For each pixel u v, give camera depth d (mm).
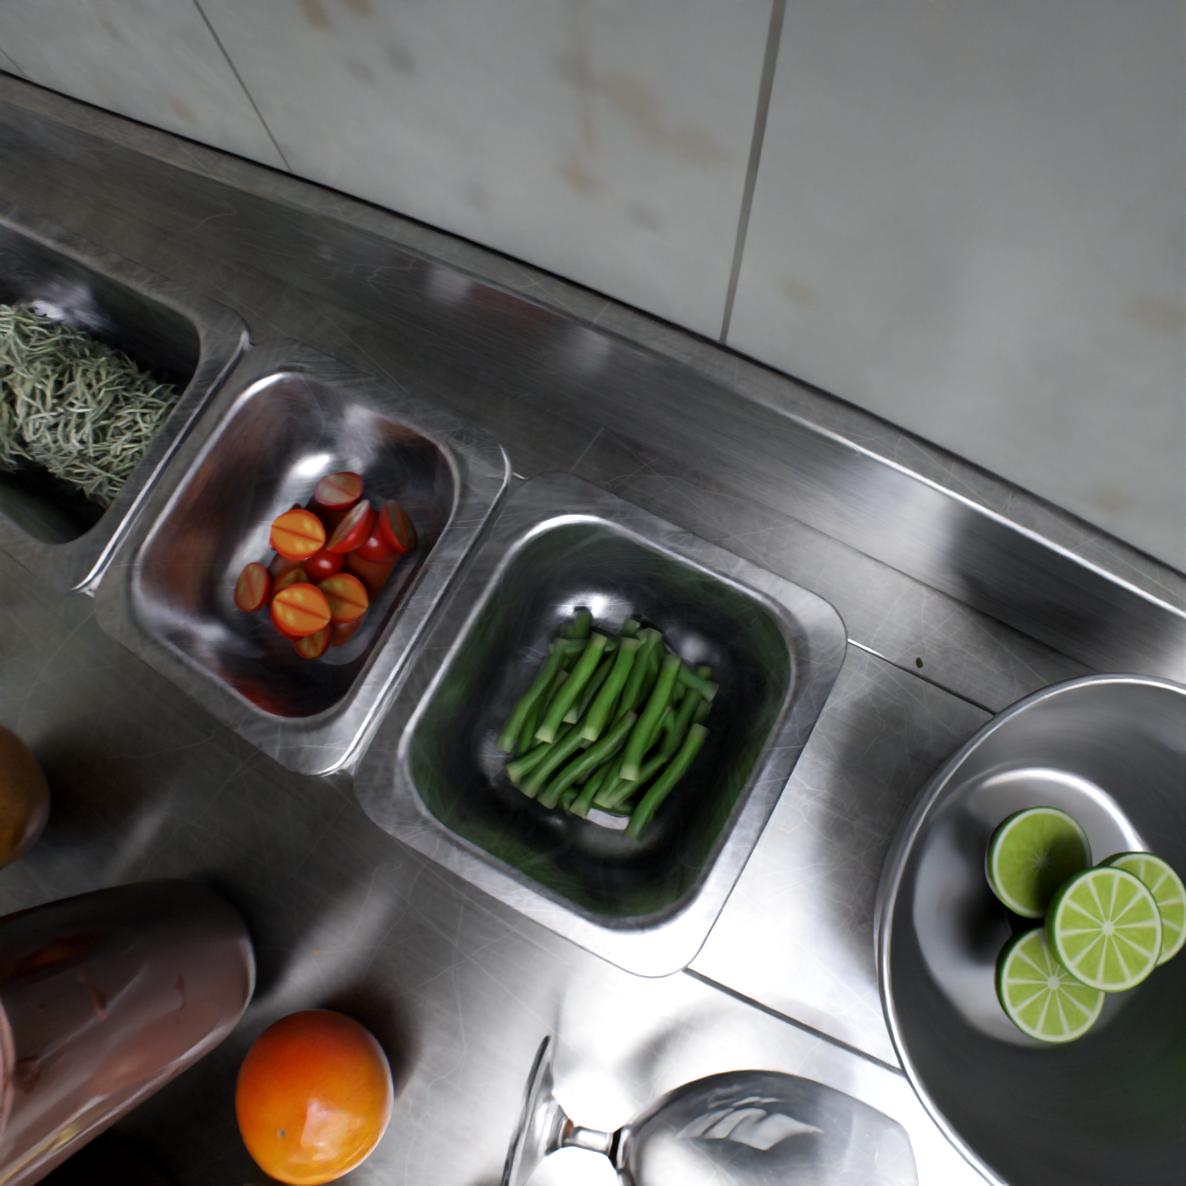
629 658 356
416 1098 273
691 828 335
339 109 244
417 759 319
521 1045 279
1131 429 190
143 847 309
